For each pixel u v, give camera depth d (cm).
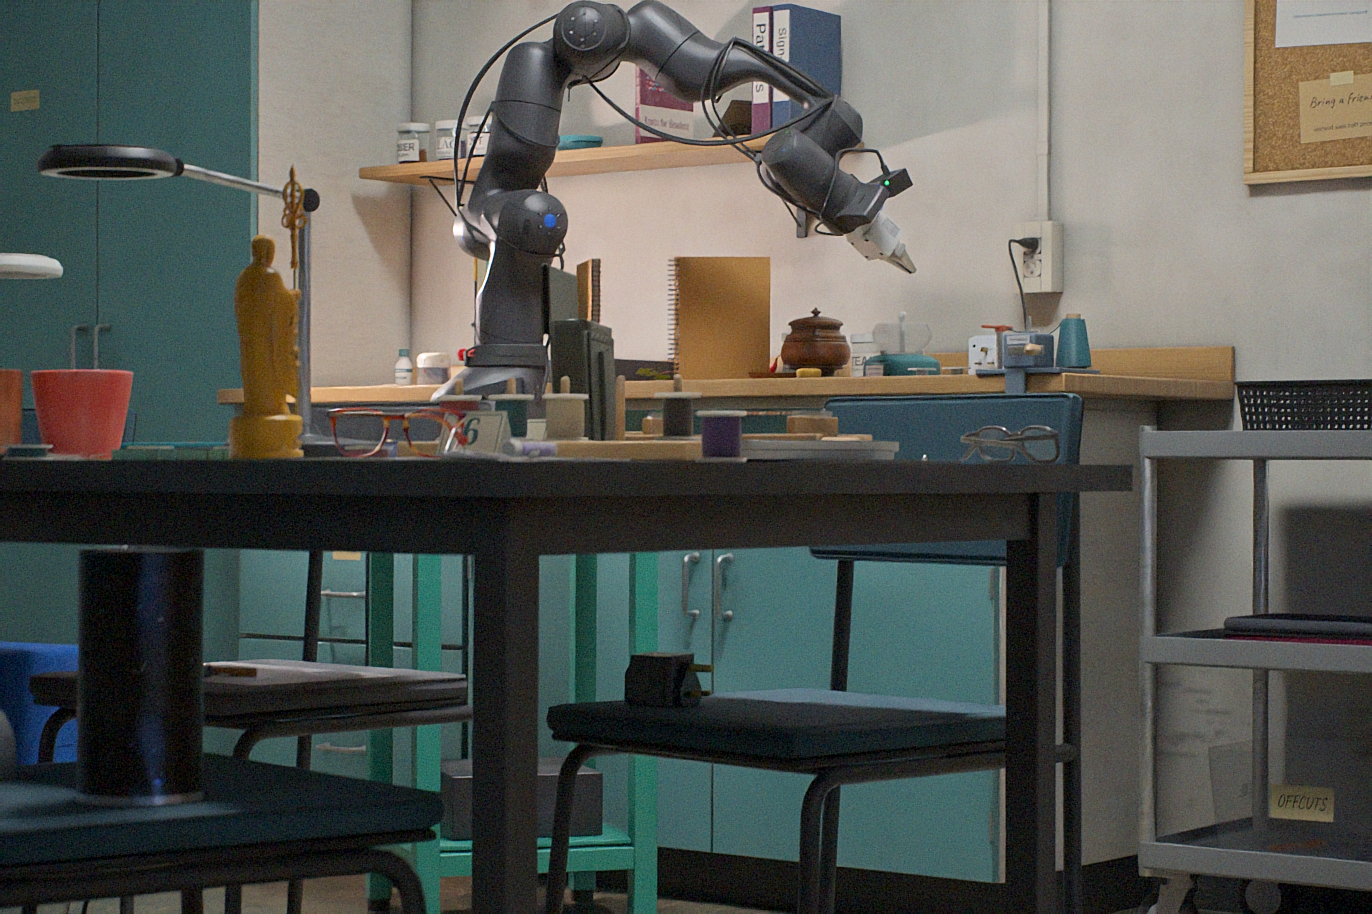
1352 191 465.4
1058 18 499.1
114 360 581.4
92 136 585.9
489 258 466.9
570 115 567.0
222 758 262.6
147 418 575.3
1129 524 478.9
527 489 225.0
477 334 462.6
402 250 590.7
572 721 319.6
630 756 453.1
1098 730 470.8
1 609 602.6
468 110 583.6
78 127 588.5
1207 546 481.0
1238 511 477.5
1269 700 473.9
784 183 453.4
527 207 453.4
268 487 240.3
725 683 477.3
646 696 320.3
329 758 533.8
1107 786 473.1
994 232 506.8
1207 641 427.4
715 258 492.4
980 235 508.6
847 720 304.1
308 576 401.1
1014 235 499.1
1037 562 298.2
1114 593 475.0
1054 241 495.5
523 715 234.0
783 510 263.9
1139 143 489.3
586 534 241.6
